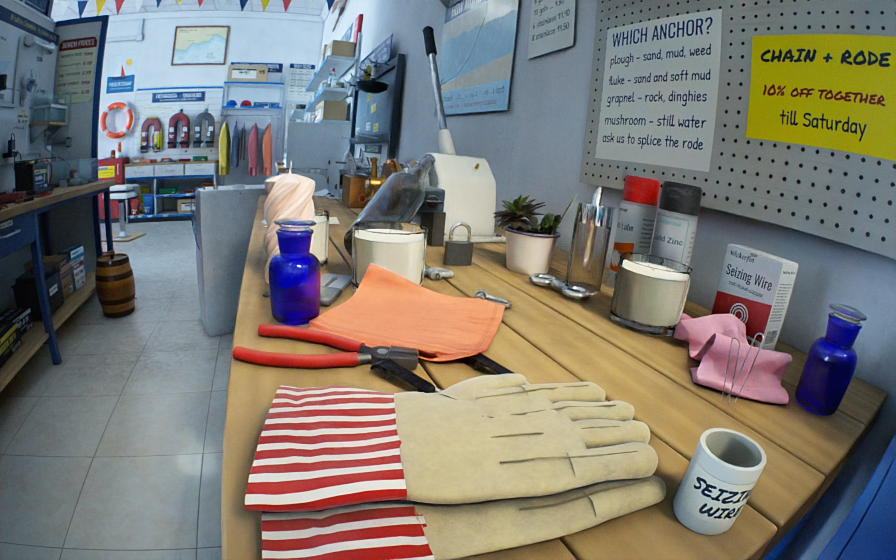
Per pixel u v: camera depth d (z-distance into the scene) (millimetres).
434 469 213
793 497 224
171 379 1714
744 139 565
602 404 293
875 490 201
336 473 197
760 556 212
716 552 188
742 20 518
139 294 2648
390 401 271
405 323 474
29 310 1512
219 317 2210
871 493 199
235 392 306
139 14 4500
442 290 620
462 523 198
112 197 3971
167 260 3549
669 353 467
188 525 991
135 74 4875
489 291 637
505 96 1240
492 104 1314
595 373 405
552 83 1044
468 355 390
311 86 4565
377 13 2733
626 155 811
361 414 253
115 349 1857
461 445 232
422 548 181
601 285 741
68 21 1836
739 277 503
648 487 224
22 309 1482
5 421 1083
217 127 5741
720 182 619
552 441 240
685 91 656
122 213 4185
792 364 455
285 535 172
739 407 349
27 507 792
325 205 1444
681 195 578
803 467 255
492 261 830
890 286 384
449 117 1647
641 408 345
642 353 462
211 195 1996
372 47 2843
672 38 658
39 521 771
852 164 406
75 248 2228
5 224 1104
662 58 689
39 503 830
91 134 2237
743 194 581
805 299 512
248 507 171
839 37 376
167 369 1788
